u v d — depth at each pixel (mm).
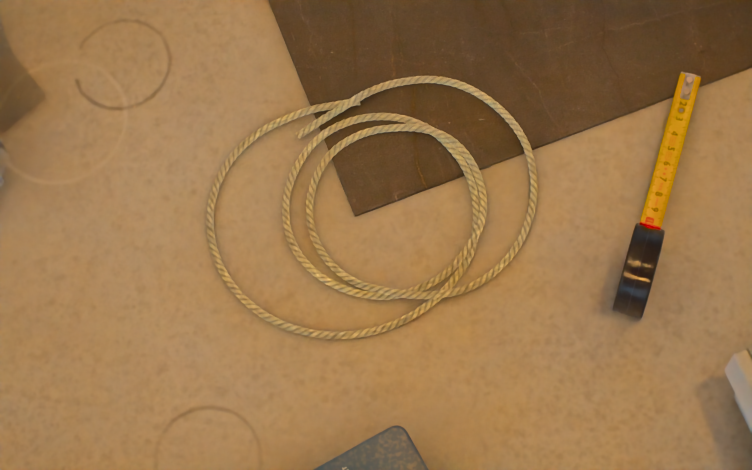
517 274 902
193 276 915
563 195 917
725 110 928
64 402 894
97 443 884
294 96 952
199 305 909
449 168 924
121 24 978
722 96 931
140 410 889
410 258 910
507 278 901
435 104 939
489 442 868
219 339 901
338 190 928
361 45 957
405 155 929
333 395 884
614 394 873
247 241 921
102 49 972
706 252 898
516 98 937
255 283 911
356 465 835
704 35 942
